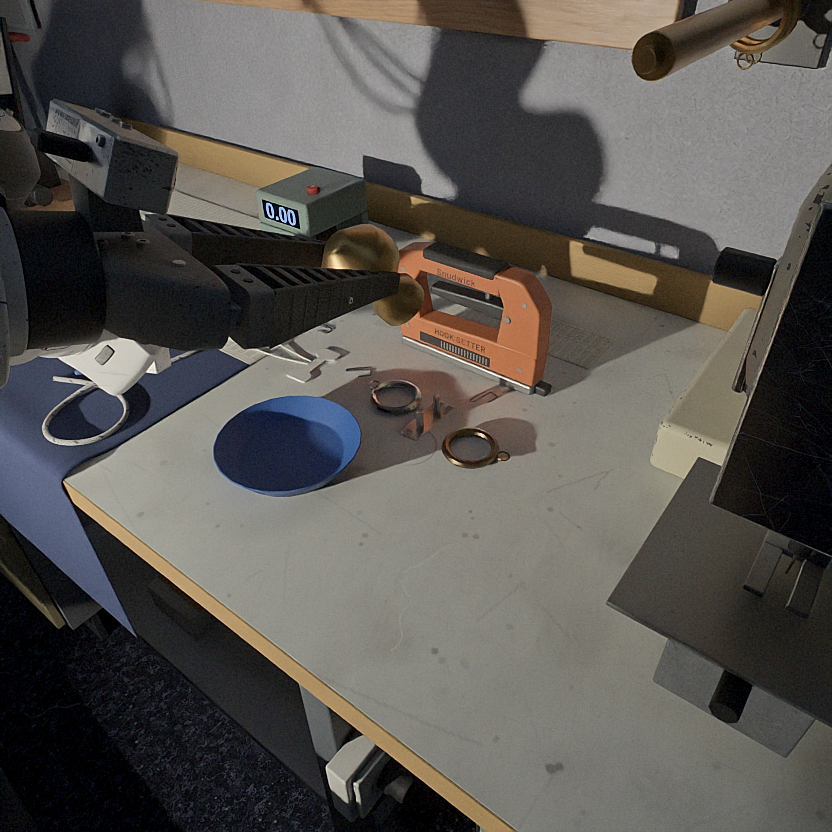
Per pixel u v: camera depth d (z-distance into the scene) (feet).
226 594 1.716
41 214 0.900
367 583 1.737
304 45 3.320
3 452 2.342
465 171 3.122
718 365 2.167
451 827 3.936
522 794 1.331
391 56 3.048
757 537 1.341
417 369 2.485
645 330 2.675
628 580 1.265
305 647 1.595
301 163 3.762
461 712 1.465
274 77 3.553
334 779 2.166
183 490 2.010
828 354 0.768
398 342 2.630
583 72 2.562
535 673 1.534
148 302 0.903
